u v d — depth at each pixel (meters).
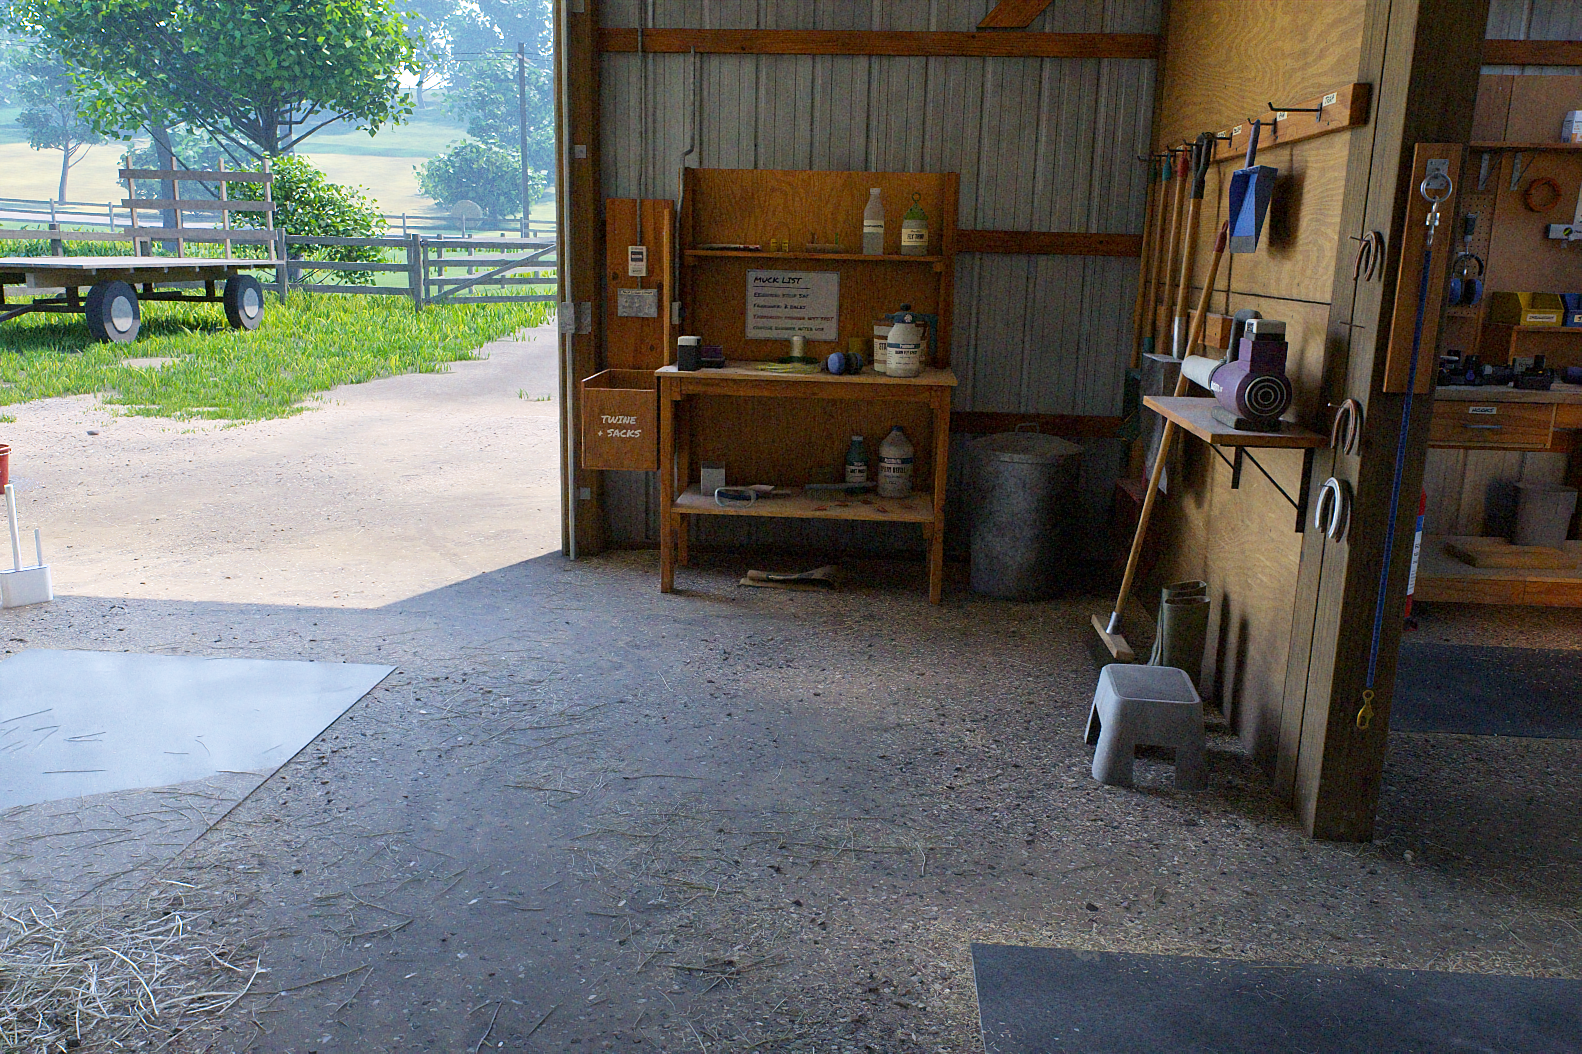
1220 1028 2.182
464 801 2.995
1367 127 2.731
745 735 3.443
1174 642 3.541
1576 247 4.786
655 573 5.110
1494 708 3.787
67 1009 2.159
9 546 5.283
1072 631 4.467
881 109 5.041
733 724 3.519
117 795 2.976
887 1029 2.162
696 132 5.111
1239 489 3.579
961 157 5.060
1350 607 2.770
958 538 5.423
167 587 4.733
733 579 5.048
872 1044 2.120
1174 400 3.550
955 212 4.923
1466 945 2.471
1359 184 2.764
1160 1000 2.260
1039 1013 2.212
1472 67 2.509
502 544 5.531
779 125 5.086
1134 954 2.405
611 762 3.239
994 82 4.986
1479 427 4.276
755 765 3.246
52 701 3.557
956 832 2.899
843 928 2.478
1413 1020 2.219
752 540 5.497
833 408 5.129
